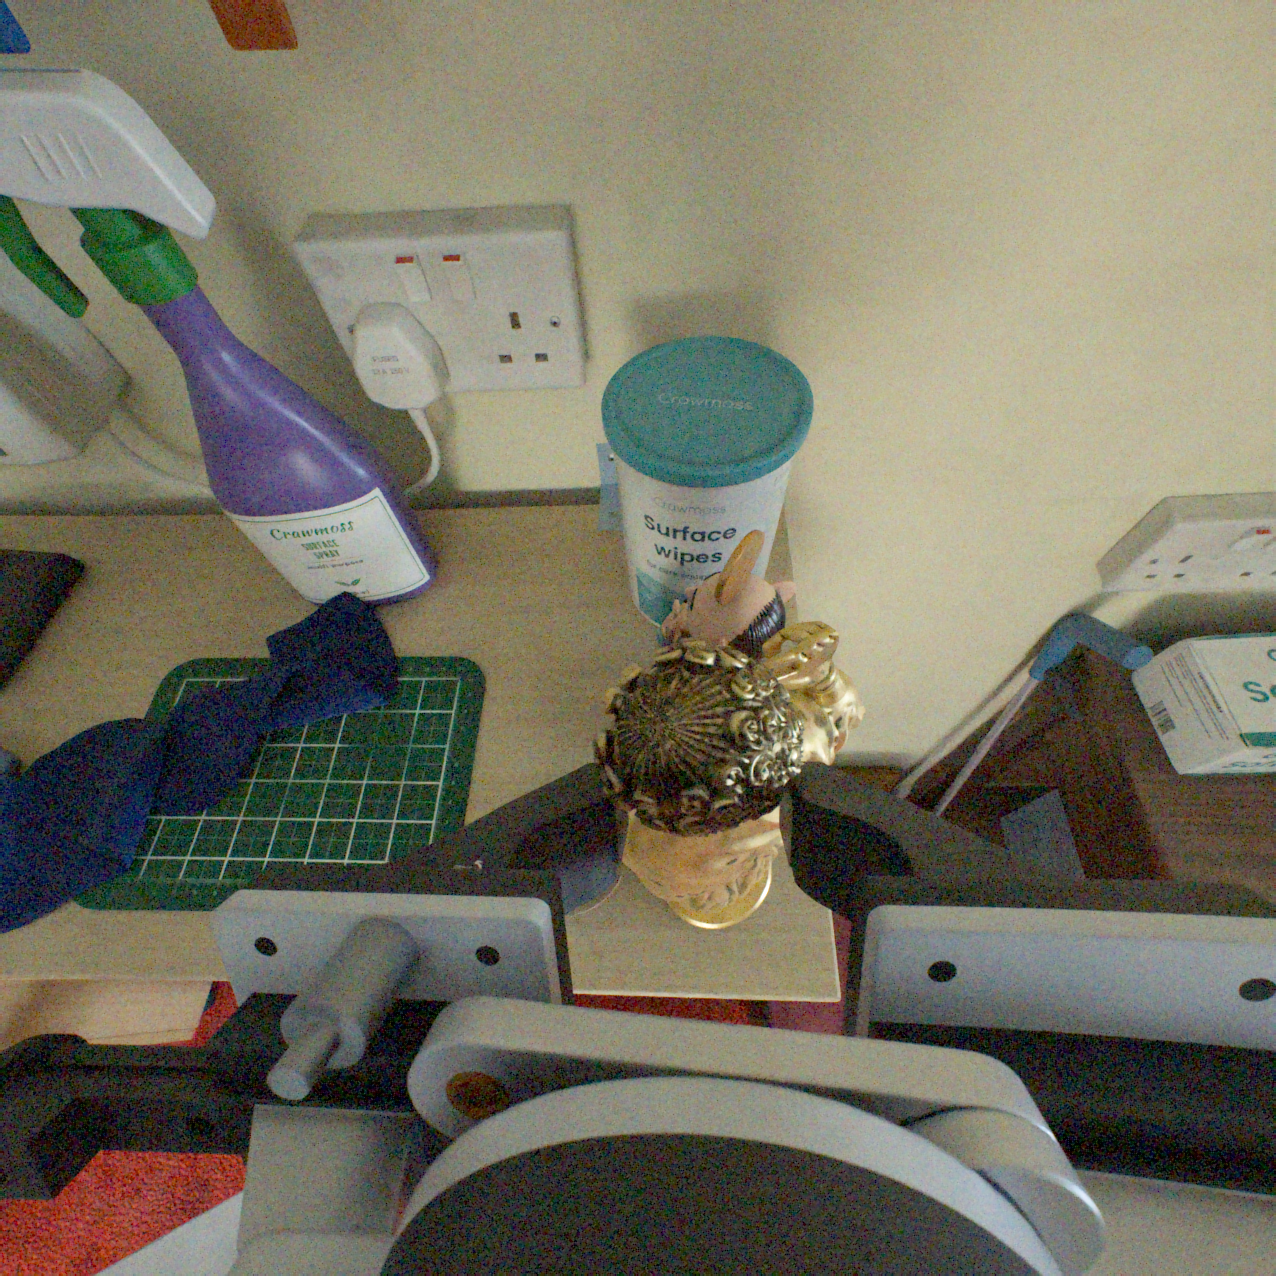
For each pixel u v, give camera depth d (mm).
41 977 336
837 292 345
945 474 461
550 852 113
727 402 296
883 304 350
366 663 409
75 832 363
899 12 253
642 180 301
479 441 447
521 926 67
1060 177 299
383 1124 64
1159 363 380
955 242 322
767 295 347
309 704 384
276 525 355
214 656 428
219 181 310
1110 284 340
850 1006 75
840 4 251
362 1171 60
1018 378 389
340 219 315
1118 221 315
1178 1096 57
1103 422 417
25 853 363
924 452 443
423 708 394
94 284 359
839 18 254
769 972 313
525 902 70
